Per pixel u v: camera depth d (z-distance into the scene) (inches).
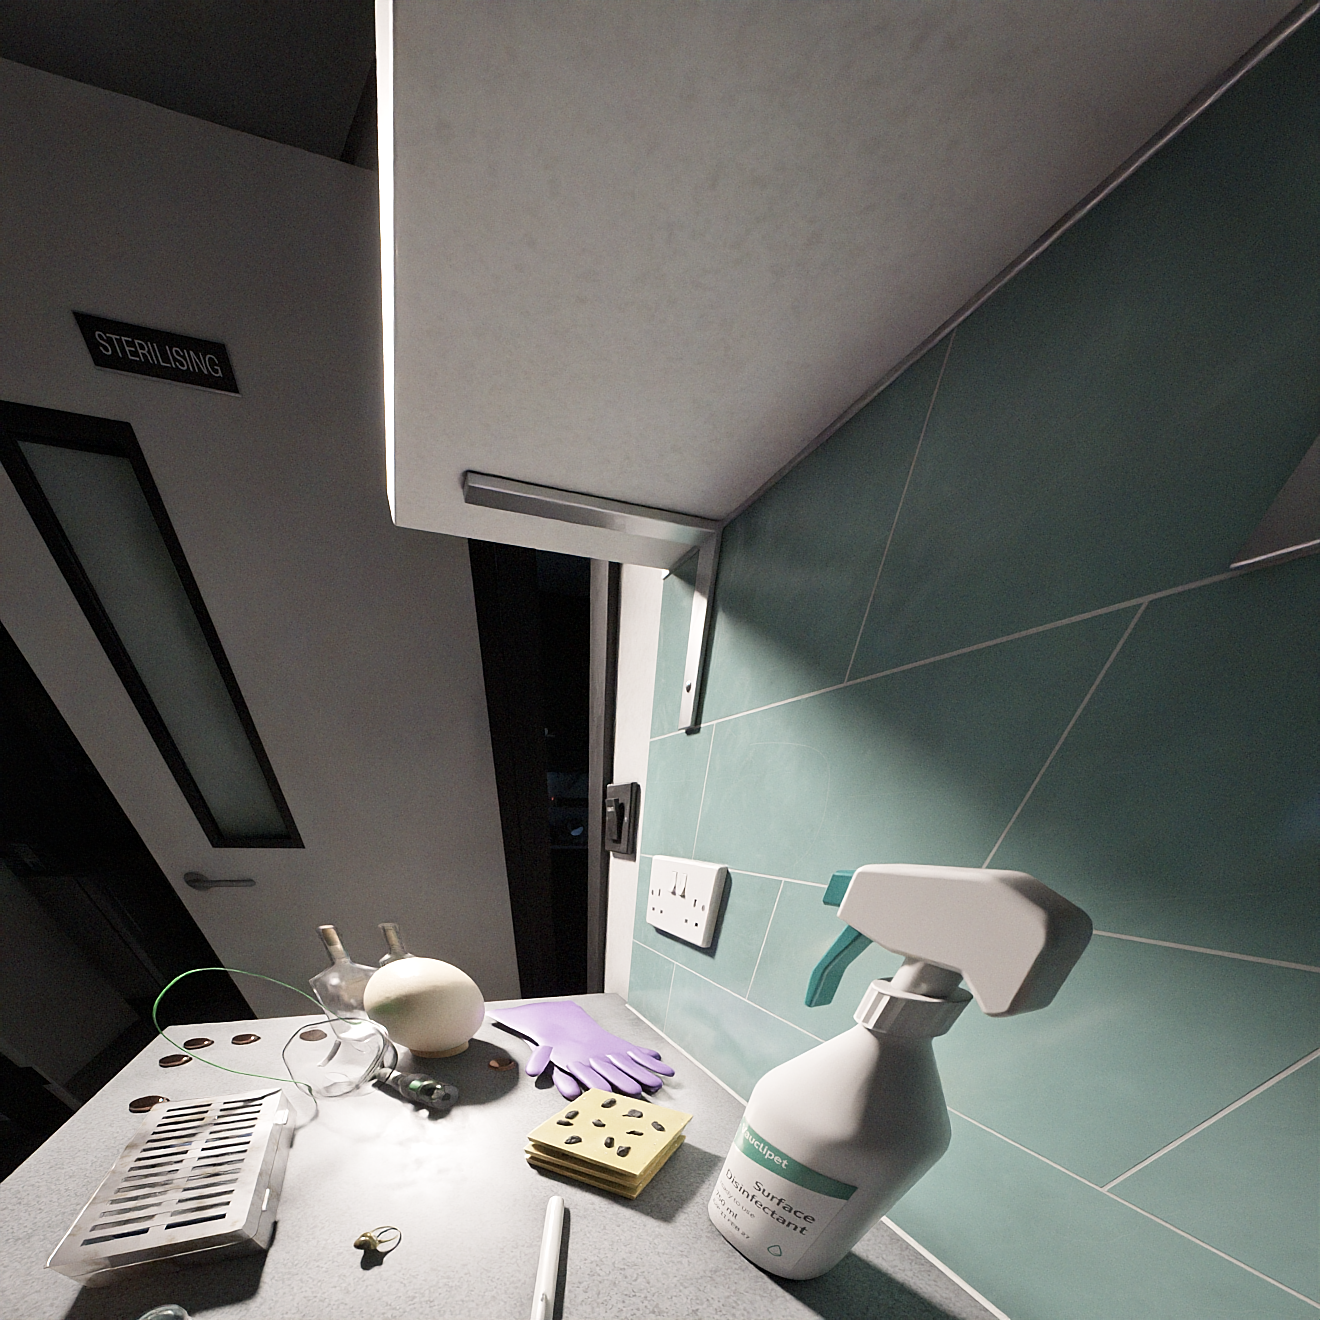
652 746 18.20
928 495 8.10
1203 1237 7.18
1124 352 5.87
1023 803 7.92
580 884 169.61
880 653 9.48
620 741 21.05
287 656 36.52
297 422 29.45
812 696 11.16
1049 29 4.60
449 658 38.71
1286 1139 6.21
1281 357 4.96
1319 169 4.57
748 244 6.36
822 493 9.77
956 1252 11.23
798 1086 8.32
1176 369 5.56
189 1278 11.02
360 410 29.65
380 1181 14.04
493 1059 21.19
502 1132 16.33
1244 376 5.18
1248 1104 6.44
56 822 122.87
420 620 36.79
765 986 15.41
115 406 27.71
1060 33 4.62
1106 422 6.14
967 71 4.86
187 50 24.23
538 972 63.92
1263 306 4.99
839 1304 10.75
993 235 6.21
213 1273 11.15
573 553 13.93
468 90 5.06
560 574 118.51
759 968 15.47
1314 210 4.63
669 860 18.46
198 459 29.57
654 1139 14.29
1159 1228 7.64
